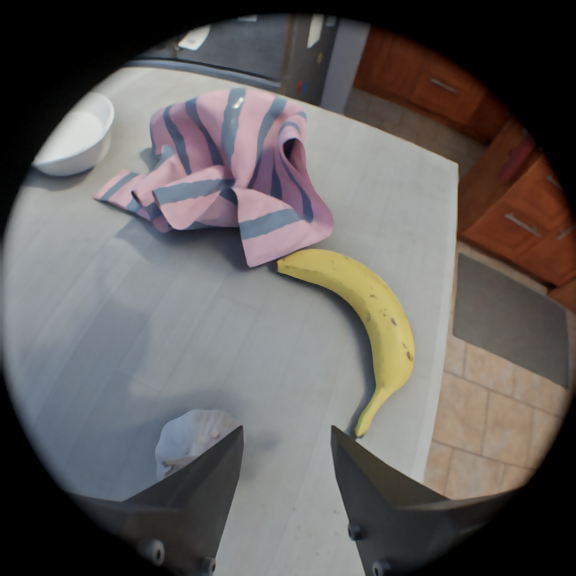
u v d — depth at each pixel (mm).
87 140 283
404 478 69
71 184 261
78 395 182
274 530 166
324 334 231
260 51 737
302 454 190
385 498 61
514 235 1322
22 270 213
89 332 202
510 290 1491
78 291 214
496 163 1308
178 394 194
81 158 249
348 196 305
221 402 197
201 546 64
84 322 205
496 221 1304
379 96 2249
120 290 221
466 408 1159
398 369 200
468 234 1447
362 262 269
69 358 191
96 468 164
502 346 1318
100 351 198
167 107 234
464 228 1466
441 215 318
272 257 222
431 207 321
